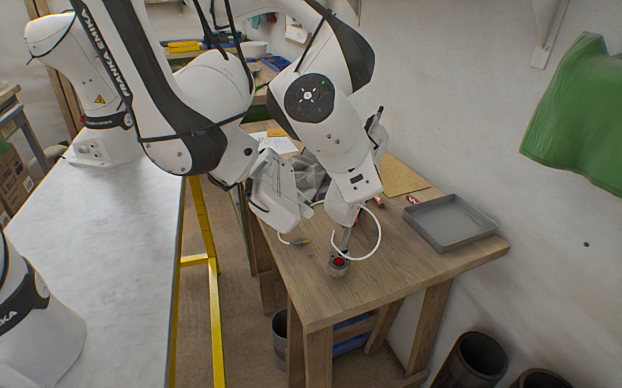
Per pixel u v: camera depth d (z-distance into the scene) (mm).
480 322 729
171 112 296
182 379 1101
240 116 377
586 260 477
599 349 477
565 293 519
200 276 1514
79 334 415
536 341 590
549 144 408
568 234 498
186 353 1185
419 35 731
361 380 1099
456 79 658
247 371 1130
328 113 372
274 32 1773
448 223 641
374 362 1154
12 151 1659
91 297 484
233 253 1646
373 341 1099
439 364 918
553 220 518
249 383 1093
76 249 575
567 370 536
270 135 1015
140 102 294
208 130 317
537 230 550
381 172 814
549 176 511
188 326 1284
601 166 362
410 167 876
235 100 368
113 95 786
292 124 394
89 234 611
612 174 351
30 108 2169
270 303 1321
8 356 318
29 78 2073
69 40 655
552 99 402
